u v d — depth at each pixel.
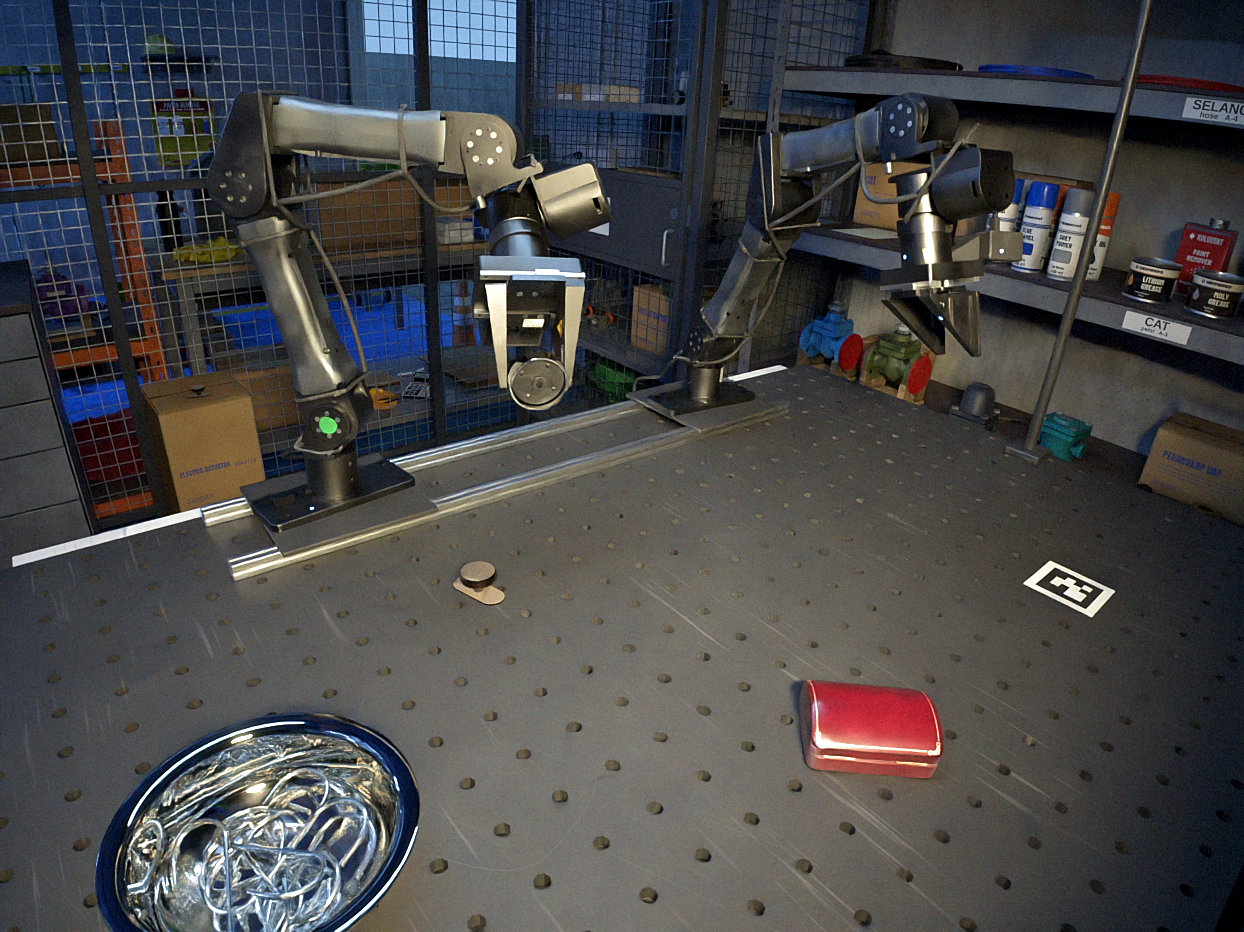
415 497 0.909
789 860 0.514
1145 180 1.740
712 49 1.856
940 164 0.726
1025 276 1.586
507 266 0.681
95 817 0.502
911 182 0.772
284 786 0.529
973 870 0.509
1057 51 1.814
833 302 2.224
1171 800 0.566
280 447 2.661
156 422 2.019
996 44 1.932
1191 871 0.504
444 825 0.526
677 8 2.795
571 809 0.546
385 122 0.683
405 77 12.436
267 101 0.668
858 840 0.531
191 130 5.125
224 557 0.813
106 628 0.694
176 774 0.479
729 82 2.699
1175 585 0.864
